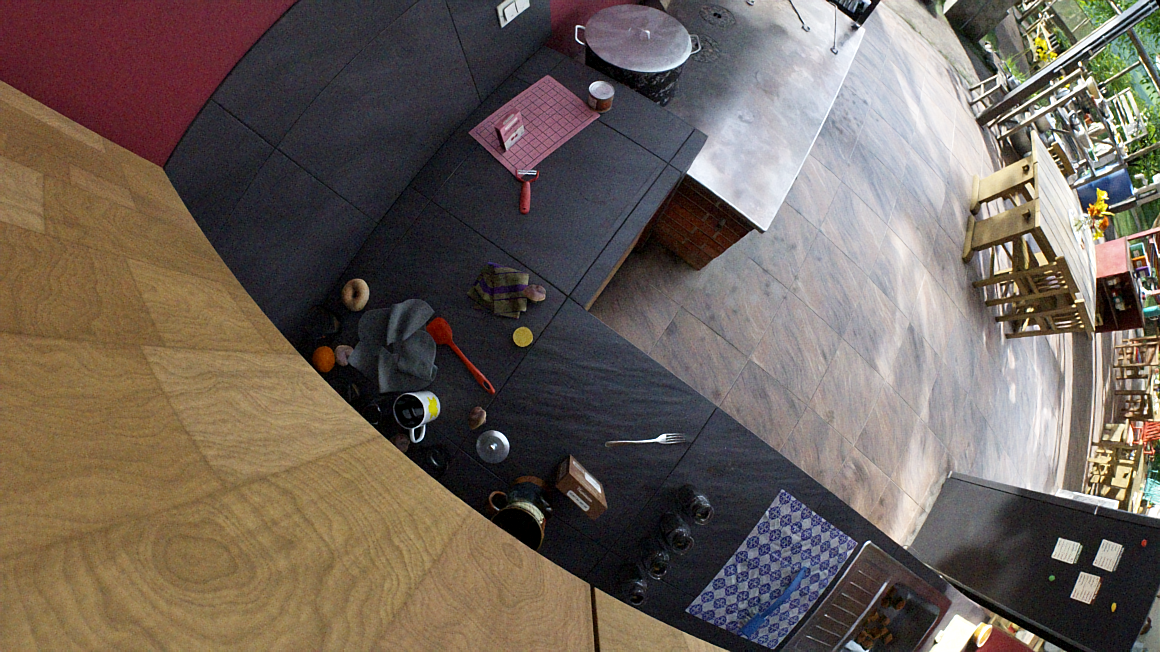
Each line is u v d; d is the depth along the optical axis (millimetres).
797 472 849
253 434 157
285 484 147
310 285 799
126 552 51
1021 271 1347
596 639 197
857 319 1791
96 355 86
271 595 89
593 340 881
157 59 206
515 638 158
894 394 1750
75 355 73
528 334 844
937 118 1945
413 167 887
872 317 1792
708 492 847
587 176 919
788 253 1823
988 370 1755
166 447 98
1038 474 1656
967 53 2073
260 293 650
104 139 188
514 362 877
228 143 393
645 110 938
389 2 467
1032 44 2102
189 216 287
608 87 883
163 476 87
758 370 1768
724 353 1776
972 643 742
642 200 913
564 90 941
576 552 835
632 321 1791
